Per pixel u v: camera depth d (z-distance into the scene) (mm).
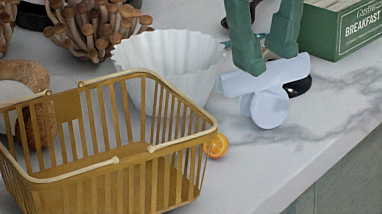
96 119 940
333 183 999
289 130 910
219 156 858
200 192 791
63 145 834
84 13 1012
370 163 1095
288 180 831
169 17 1178
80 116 835
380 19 1091
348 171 1046
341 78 1010
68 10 1010
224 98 975
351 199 1076
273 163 856
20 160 871
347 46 1055
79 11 1005
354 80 1005
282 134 904
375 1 1070
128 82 921
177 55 998
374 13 1076
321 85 996
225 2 820
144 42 991
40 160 827
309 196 956
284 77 907
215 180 832
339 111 943
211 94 984
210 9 1199
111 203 797
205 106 960
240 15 820
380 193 1150
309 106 954
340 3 1073
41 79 975
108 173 717
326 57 1051
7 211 796
